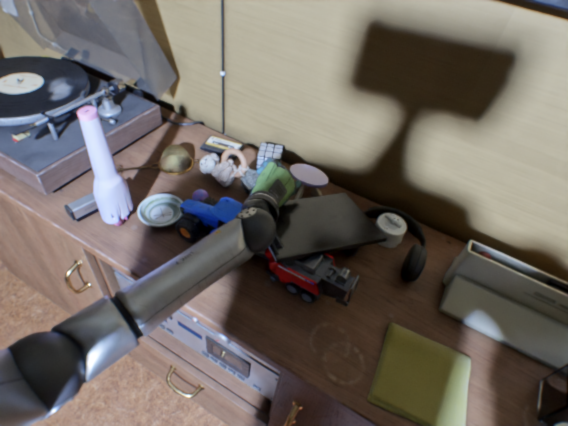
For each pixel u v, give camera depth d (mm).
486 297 703
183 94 1054
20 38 1286
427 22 649
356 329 682
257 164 930
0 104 841
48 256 980
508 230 809
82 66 1208
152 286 496
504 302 695
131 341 468
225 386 960
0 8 1239
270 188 688
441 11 629
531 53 602
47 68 971
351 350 653
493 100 671
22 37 1276
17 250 1113
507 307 693
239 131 1032
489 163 742
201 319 672
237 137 1050
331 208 791
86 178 868
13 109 833
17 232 990
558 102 624
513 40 604
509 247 833
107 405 1249
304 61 808
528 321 682
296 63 821
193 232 744
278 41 811
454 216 855
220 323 659
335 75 792
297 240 690
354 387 610
